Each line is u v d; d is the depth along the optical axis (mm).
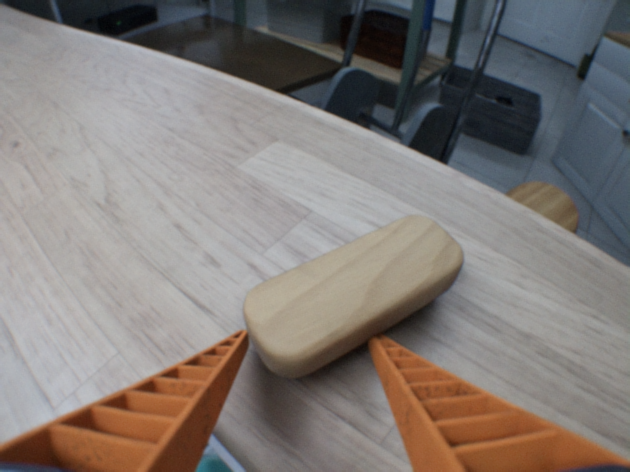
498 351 160
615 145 1441
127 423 68
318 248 199
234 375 121
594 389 142
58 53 422
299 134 272
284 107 299
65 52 422
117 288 176
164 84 330
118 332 159
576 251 203
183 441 67
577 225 1498
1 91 346
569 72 3077
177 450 63
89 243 195
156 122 282
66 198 220
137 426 68
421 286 143
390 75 1987
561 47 3209
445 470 55
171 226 206
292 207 220
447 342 163
